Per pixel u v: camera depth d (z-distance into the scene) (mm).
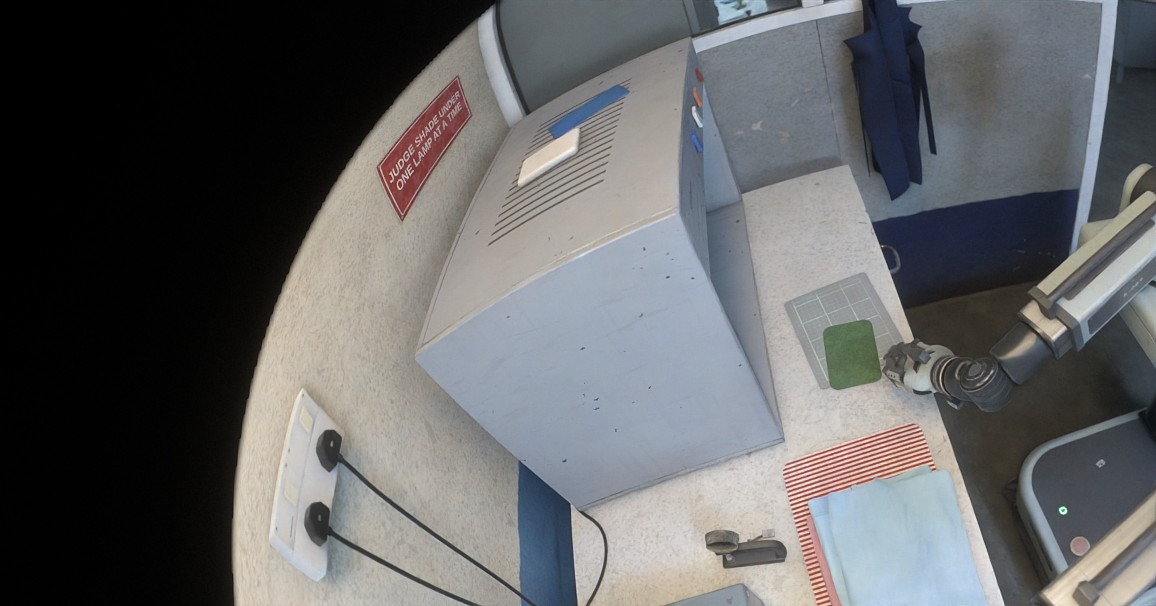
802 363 1190
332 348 408
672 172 627
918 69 1160
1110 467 1633
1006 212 1798
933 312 2132
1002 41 1152
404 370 626
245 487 179
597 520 1110
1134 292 881
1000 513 1887
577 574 1078
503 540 900
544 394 782
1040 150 1564
